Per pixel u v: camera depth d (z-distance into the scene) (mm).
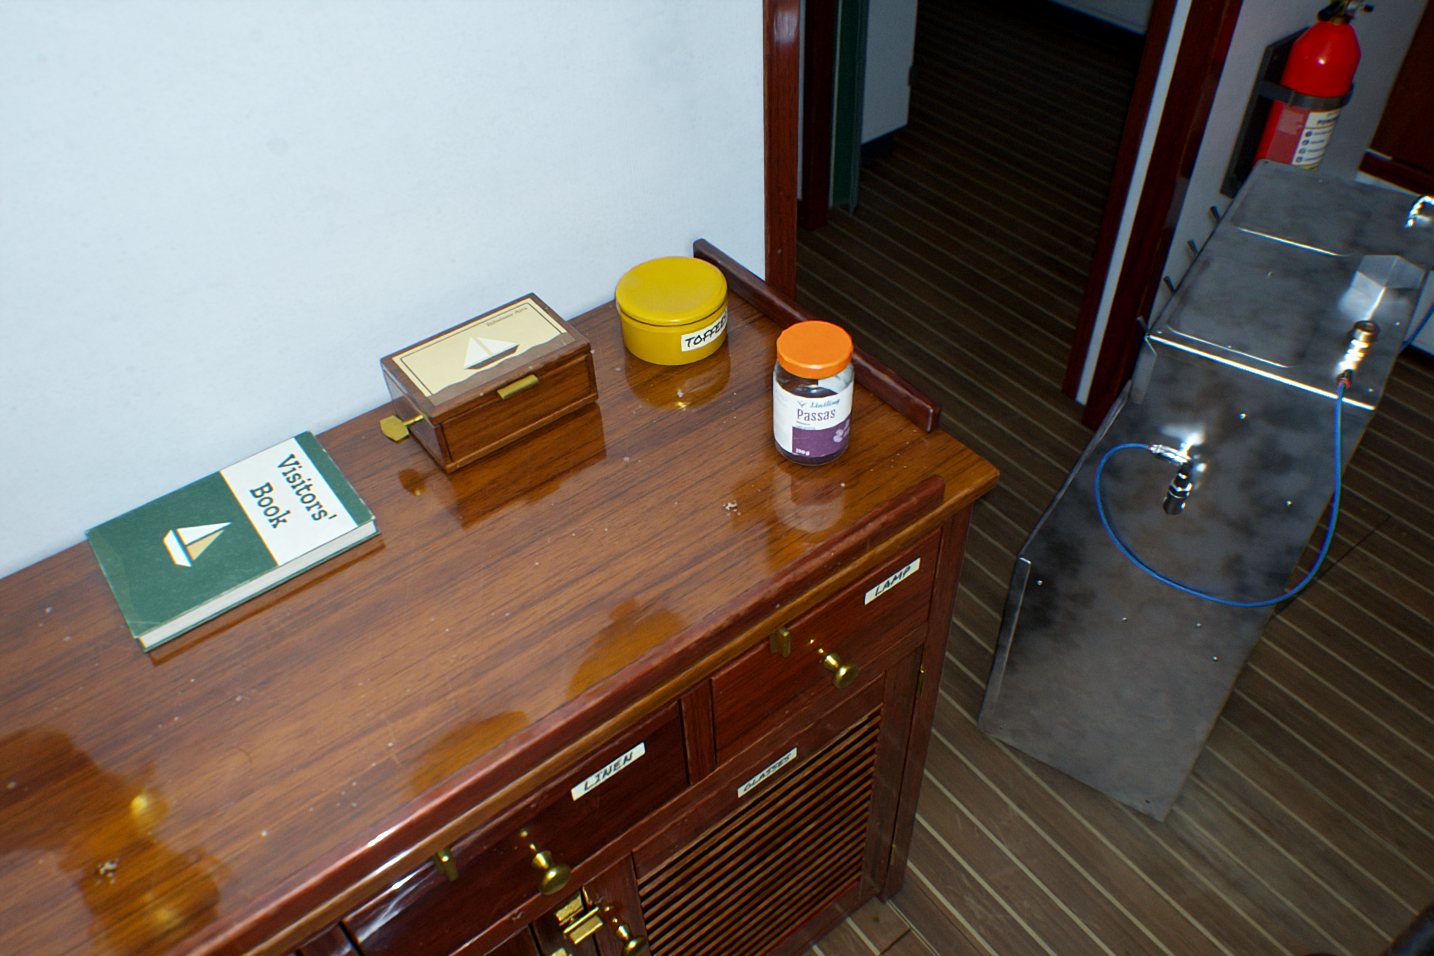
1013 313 2599
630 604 901
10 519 929
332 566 943
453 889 841
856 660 1066
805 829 1235
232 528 951
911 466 1004
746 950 1354
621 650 868
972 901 1592
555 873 875
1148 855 1632
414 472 1023
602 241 1162
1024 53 3605
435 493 1002
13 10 737
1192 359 1159
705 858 1105
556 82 1022
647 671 819
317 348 1021
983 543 2085
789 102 1210
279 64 861
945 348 2514
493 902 890
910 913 1583
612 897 1021
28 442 903
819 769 1177
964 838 1662
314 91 889
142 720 837
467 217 1043
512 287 1122
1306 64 1776
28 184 799
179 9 797
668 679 843
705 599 902
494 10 946
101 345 896
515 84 997
